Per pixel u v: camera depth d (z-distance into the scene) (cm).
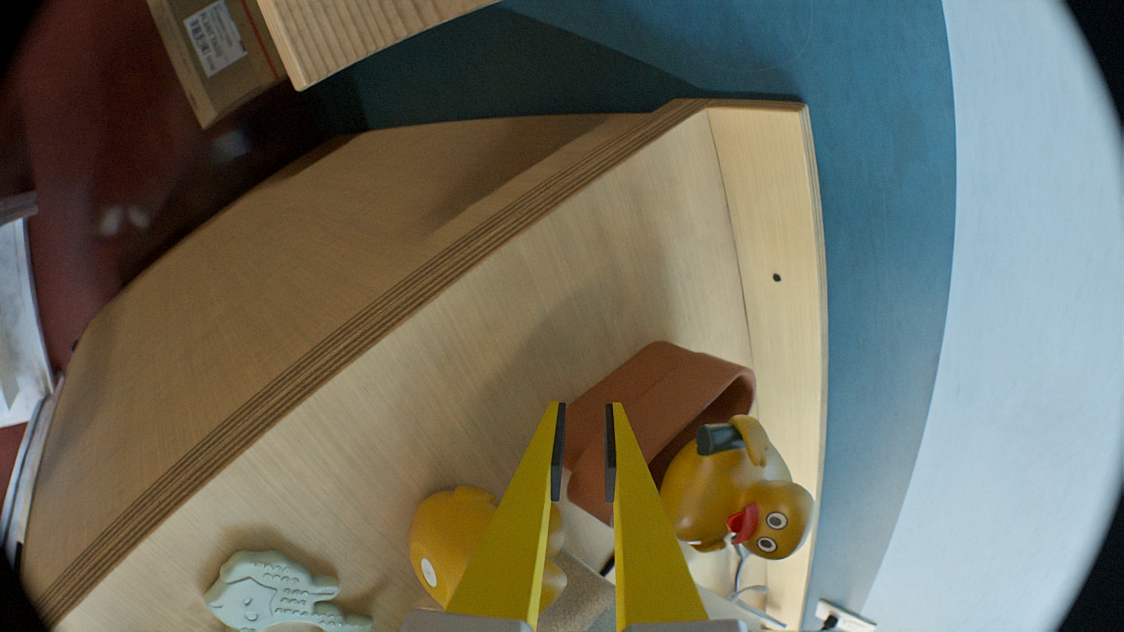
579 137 40.2
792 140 30.5
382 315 24.9
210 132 84.7
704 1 30.5
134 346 42.5
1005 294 25.4
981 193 23.7
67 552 19.1
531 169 37.7
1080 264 19.5
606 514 27.6
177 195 83.4
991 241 24.6
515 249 26.8
